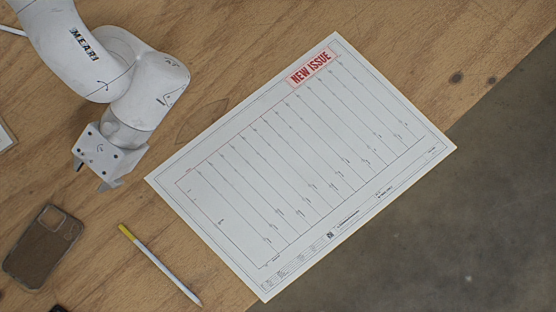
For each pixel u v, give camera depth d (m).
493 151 1.970
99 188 1.042
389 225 1.935
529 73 2.008
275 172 1.150
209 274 1.124
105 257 1.128
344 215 1.139
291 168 1.151
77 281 1.121
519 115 1.987
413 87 1.175
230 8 1.196
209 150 1.155
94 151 0.992
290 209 1.140
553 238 1.930
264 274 1.123
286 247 1.131
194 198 1.143
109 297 1.117
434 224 1.936
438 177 1.957
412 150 1.157
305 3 1.199
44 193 1.144
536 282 1.910
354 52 1.184
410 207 1.943
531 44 1.190
